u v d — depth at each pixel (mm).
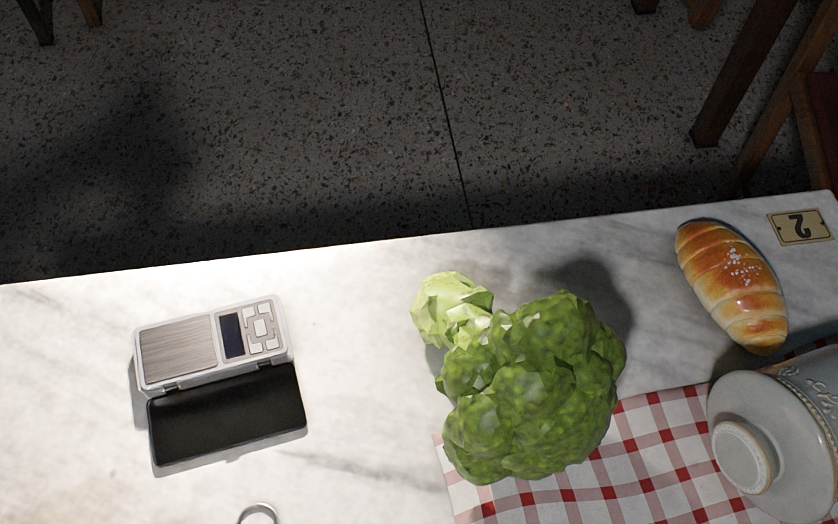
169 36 1834
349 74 1780
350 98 1740
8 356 573
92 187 1592
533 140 1685
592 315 453
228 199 1583
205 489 524
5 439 540
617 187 1621
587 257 631
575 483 531
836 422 453
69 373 567
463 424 447
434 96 1749
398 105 1732
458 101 1742
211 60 1794
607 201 1601
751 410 484
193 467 532
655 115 1732
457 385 452
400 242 635
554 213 1582
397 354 581
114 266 1492
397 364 577
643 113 1735
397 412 557
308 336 587
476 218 1571
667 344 590
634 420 556
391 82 1769
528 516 518
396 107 1728
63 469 529
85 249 1511
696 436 550
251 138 1671
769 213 657
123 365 571
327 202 1584
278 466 534
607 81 1786
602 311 604
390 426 551
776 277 625
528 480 531
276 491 525
